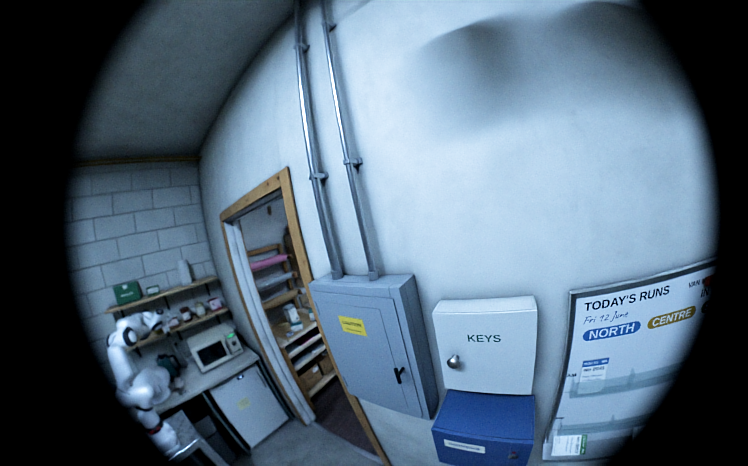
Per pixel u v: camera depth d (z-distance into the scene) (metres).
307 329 1.826
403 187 0.532
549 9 0.271
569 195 0.343
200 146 1.533
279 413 1.368
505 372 0.383
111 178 0.867
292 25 0.682
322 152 0.659
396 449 0.758
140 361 0.801
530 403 0.381
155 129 0.966
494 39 0.356
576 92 0.296
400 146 0.519
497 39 0.353
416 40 0.447
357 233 0.629
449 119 0.448
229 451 0.843
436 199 0.493
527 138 0.371
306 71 0.659
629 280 0.276
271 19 0.666
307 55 0.649
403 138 0.512
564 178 0.344
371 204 0.588
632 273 0.275
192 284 1.313
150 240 1.167
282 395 1.460
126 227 0.979
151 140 1.043
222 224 1.287
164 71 0.606
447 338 0.450
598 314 0.310
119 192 0.936
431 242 0.515
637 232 0.266
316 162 0.637
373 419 0.784
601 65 0.250
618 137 0.267
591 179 0.313
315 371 1.847
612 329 0.289
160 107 0.816
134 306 0.917
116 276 0.835
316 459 0.997
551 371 0.380
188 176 1.554
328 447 1.129
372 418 0.786
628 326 0.267
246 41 0.732
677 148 0.187
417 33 0.441
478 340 0.411
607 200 0.299
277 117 0.776
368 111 0.551
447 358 0.456
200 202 1.652
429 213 0.507
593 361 0.309
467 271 0.477
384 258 0.592
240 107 0.977
